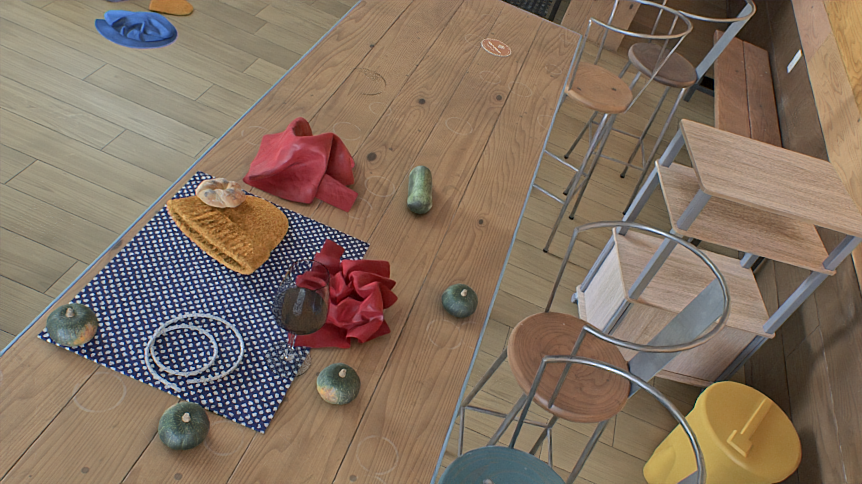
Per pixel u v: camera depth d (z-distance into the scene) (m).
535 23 2.557
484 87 2.141
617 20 5.003
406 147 1.820
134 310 1.251
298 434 1.182
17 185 2.736
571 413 1.760
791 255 2.473
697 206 2.320
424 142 1.858
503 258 1.632
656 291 2.688
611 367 1.450
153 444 1.101
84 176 2.865
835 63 3.644
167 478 1.072
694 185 2.611
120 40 3.545
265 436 1.162
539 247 3.380
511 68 2.272
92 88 3.244
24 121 2.979
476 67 2.211
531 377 1.799
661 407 2.901
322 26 4.211
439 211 1.682
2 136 2.887
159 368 1.188
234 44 3.816
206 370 1.211
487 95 2.114
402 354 1.359
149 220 1.407
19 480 1.011
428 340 1.401
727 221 2.506
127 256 1.327
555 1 5.471
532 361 1.839
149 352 1.203
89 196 2.800
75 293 1.246
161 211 1.427
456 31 2.339
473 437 2.542
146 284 1.296
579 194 3.495
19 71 3.182
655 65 3.325
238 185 1.468
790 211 2.315
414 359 1.359
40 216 2.666
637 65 3.300
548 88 2.252
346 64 2.008
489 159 1.889
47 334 1.173
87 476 1.041
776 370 2.927
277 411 1.200
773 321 2.670
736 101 4.058
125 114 3.187
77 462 1.050
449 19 2.384
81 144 2.982
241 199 1.446
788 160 2.562
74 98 3.164
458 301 1.433
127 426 1.109
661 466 2.561
